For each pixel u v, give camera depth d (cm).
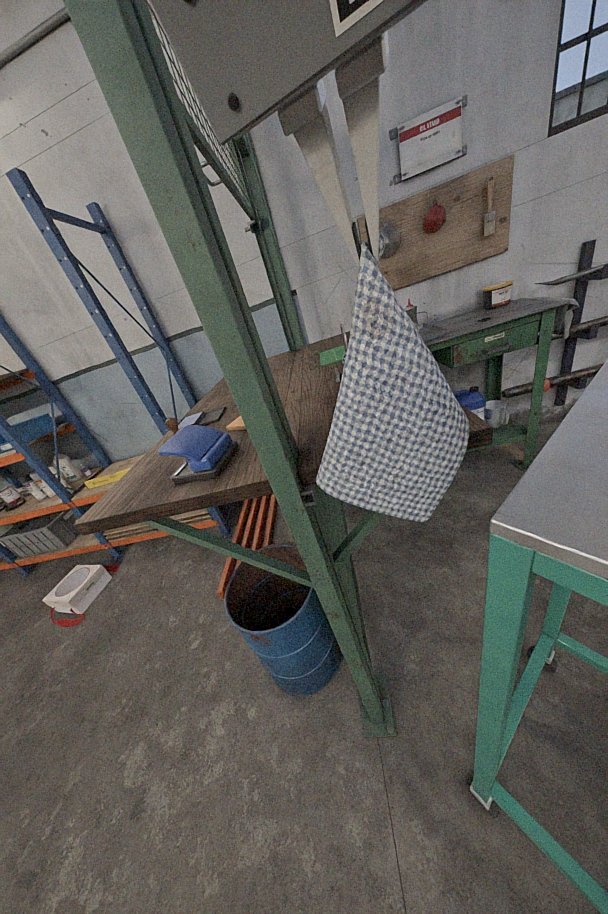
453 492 155.7
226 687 107.8
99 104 119.6
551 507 22.1
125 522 49.0
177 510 46.8
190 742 96.6
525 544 21.5
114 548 200.3
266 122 119.6
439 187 125.7
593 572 18.6
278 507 193.8
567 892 56.4
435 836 66.4
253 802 80.2
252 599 107.4
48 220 104.6
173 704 108.5
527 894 57.4
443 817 68.3
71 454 215.8
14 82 117.7
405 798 72.4
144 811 85.6
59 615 170.6
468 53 107.4
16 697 132.3
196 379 179.7
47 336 170.8
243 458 51.5
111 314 162.4
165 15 12.8
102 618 157.6
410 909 59.9
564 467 25.0
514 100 112.7
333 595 53.3
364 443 28.0
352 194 130.0
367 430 27.4
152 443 206.6
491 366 162.9
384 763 78.7
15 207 139.3
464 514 141.0
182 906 69.1
